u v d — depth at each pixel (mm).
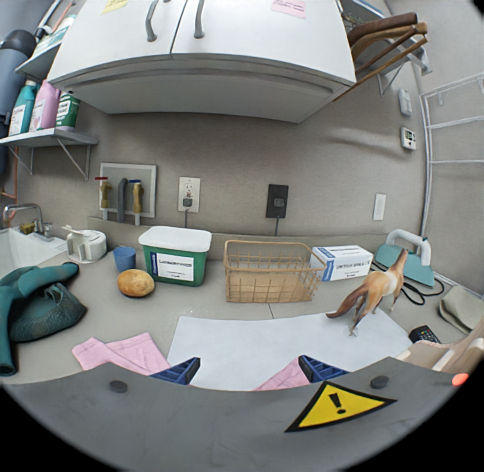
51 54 334
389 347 148
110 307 255
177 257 377
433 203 561
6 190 539
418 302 228
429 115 553
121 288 285
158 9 236
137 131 563
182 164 577
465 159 340
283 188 587
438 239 490
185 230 470
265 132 579
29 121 397
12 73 301
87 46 234
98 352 140
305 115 493
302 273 485
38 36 361
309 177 594
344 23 377
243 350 212
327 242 567
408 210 625
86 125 551
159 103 483
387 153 601
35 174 549
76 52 233
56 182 559
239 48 250
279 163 587
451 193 438
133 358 157
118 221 534
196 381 145
